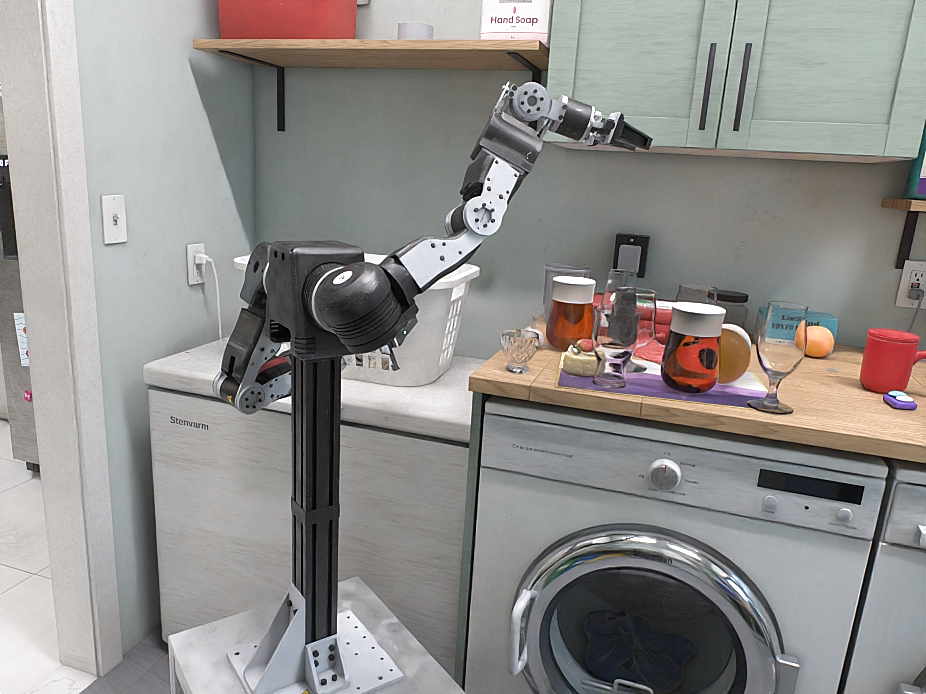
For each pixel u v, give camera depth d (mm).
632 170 1832
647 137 1053
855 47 1354
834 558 1170
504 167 1008
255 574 1755
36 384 1662
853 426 1142
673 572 1220
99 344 1690
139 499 1894
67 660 1853
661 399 1222
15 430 2853
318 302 917
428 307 1583
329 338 1025
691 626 1749
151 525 1954
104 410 1733
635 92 1498
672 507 1240
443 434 1491
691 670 1590
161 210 1828
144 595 1965
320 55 1811
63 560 1770
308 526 1135
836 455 1146
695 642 1681
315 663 1193
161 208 1827
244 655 1255
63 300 1575
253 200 2206
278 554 1716
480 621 1423
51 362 1630
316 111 2080
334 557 1180
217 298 1991
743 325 1829
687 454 1206
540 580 1308
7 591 2160
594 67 1513
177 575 1843
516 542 1356
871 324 1732
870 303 1723
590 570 1273
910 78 1330
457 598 1577
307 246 1014
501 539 1365
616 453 1247
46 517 1763
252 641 1308
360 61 1874
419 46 1627
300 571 1172
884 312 1717
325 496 1140
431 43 1617
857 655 1193
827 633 1201
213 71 1948
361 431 1560
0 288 2703
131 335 1786
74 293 1582
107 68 1604
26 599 2127
